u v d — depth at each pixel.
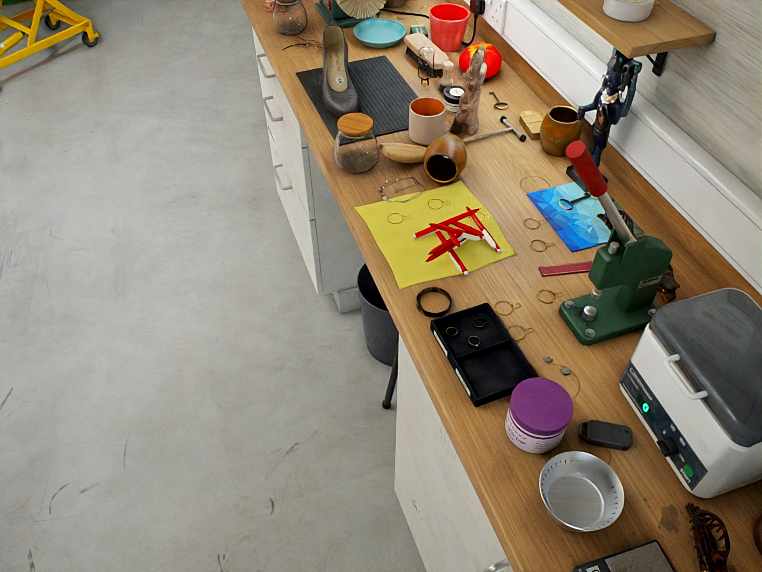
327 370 2.120
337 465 1.893
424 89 1.606
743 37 0.996
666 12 1.087
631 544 0.847
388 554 1.718
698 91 1.115
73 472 1.873
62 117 3.124
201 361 2.144
